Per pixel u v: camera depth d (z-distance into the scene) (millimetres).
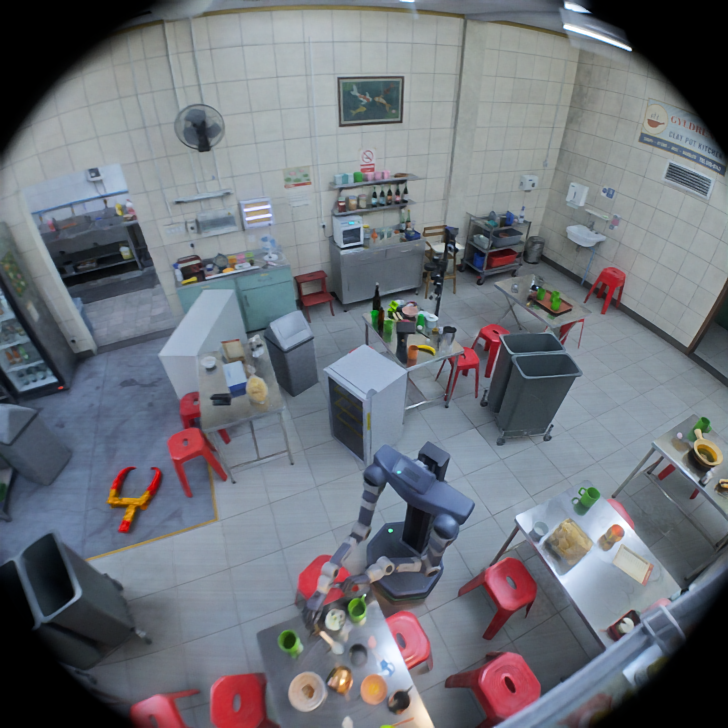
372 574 1636
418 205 4880
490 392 3456
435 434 3424
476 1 2667
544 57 4142
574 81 4493
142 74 2886
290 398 3789
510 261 5547
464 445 3326
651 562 1785
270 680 1468
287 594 2410
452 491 1700
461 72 3925
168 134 3302
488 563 2546
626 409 3607
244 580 2474
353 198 4328
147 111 3102
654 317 4543
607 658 655
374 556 2369
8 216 3064
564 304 3702
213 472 3136
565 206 5379
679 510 2745
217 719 1535
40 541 1785
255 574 2507
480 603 2346
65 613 1552
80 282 5869
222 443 3368
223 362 3074
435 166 4614
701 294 3874
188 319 3544
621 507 2351
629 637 670
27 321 3287
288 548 2651
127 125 3102
